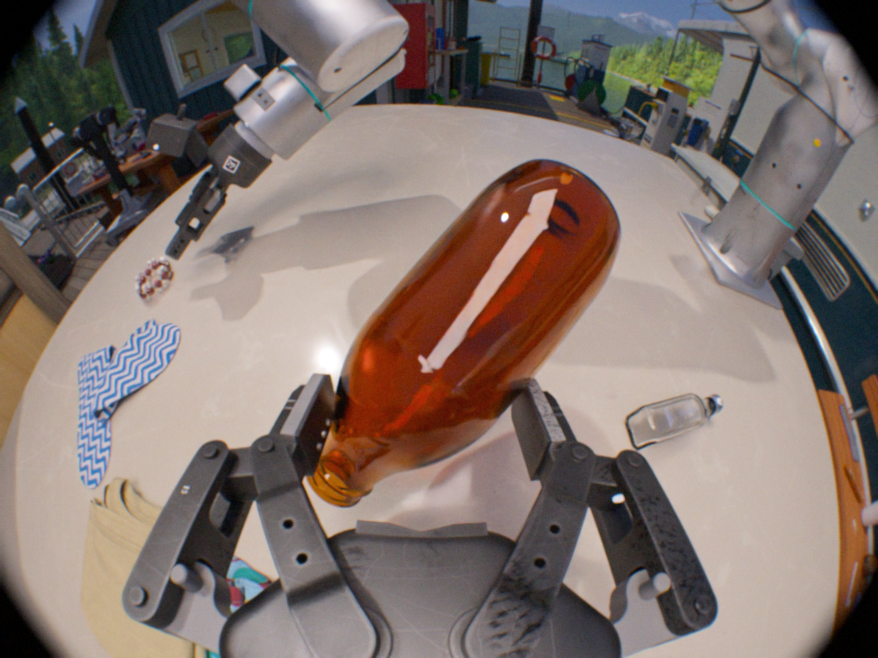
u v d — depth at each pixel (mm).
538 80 5127
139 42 1117
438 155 459
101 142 769
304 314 253
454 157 454
